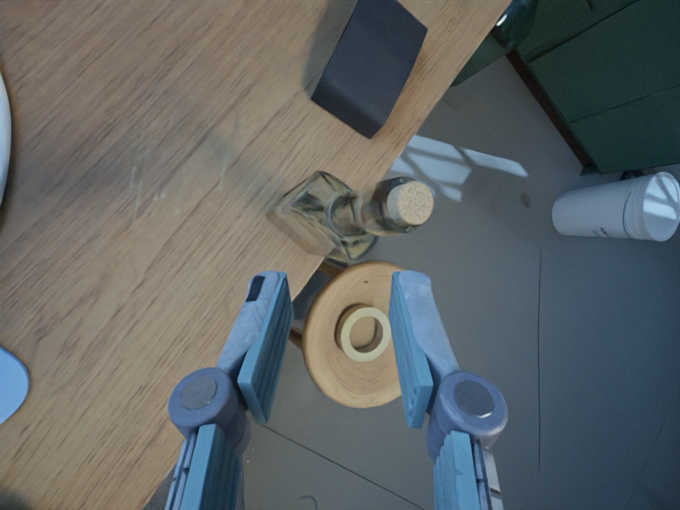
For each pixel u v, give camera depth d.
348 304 0.597
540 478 1.768
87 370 0.218
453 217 1.447
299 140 0.264
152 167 0.226
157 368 0.234
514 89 1.542
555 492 1.823
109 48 0.213
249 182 0.251
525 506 1.734
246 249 0.253
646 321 2.075
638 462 2.130
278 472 1.205
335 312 0.588
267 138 0.254
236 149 0.246
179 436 0.242
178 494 0.056
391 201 0.103
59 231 0.208
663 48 1.075
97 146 0.213
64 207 0.209
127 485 0.231
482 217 1.510
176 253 0.234
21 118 0.198
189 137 0.234
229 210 0.247
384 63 0.254
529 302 1.660
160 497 0.819
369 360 0.591
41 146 0.203
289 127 0.260
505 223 1.567
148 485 0.236
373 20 0.249
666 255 2.121
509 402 1.645
